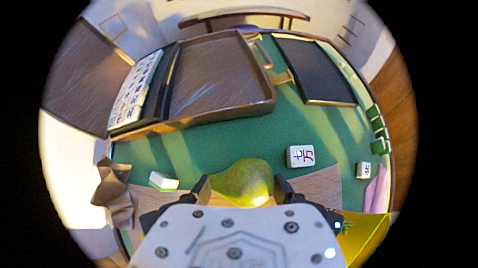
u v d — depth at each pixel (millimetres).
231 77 216
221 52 258
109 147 200
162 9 709
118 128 164
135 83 197
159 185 123
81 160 233
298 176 141
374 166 101
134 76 212
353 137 140
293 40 261
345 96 168
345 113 159
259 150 164
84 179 221
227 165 163
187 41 276
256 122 181
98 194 84
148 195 156
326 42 264
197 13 917
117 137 175
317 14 721
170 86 217
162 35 1065
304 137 160
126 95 187
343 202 104
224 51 258
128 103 173
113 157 200
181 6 759
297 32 275
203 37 275
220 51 260
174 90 227
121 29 396
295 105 182
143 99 182
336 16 563
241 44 259
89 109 136
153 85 207
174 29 1068
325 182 126
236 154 167
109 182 110
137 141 203
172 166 173
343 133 148
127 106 170
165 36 1130
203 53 268
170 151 183
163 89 189
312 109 174
